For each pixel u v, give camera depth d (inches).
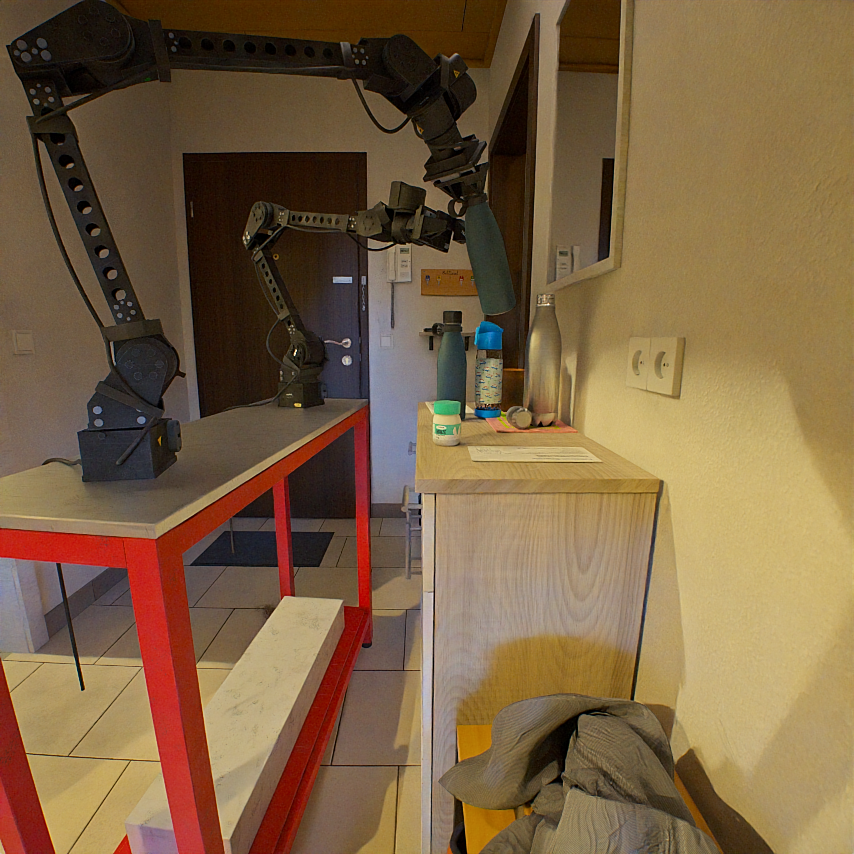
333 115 90.21
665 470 25.19
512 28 66.42
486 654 27.01
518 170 85.96
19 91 53.75
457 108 28.03
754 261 18.15
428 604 26.37
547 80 48.19
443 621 26.52
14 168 53.94
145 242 83.03
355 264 94.63
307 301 95.83
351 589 75.21
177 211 92.96
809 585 15.34
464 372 41.94
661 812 15.30
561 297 44.23
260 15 74.59
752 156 18.04
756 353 18.13
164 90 86.92
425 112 26.95
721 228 20.20
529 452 30.19
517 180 86.30
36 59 18.12
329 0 71.38
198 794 19.88
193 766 19.54
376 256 95.67
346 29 78.82
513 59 66.02
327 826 37.08
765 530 17.55
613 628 26.88
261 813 31.84
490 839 19.25
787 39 15.80
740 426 19.10
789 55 15.77
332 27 78.16
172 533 18.20
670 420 24.71
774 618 16.91
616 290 31.65
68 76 20.81
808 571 15.40
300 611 52.28
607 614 26.69
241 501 24.22
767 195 17.30
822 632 14.70
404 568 82.55
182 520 18.88
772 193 17.03
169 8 71.86
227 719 36.59
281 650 45.43
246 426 37.22
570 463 27.95
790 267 16.26
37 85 18.97
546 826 16.67
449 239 37.98
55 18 18.12
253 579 77.76
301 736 39.65
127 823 27.71
